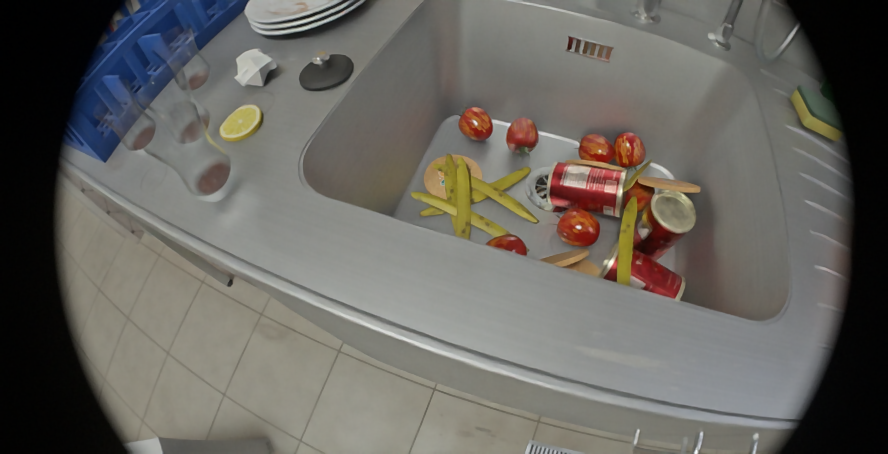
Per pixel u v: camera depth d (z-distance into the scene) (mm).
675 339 241
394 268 279
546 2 473
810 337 223
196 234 301
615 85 532
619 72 510
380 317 263
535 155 651
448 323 257
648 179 509
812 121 339
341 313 263
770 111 363
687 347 237
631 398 223
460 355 246
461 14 521
